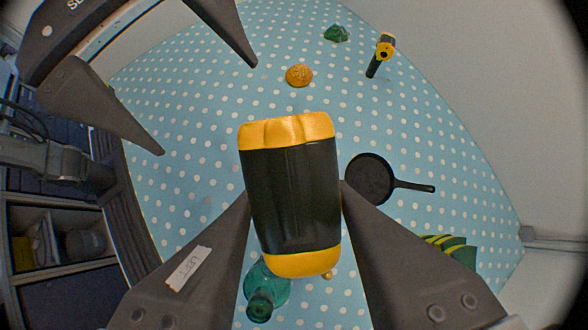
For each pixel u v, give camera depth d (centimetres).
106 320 67.3
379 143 44.6
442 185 41.1
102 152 43.0
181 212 41.3
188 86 50.8
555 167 23.9
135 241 37.5
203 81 51.0
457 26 31.9
